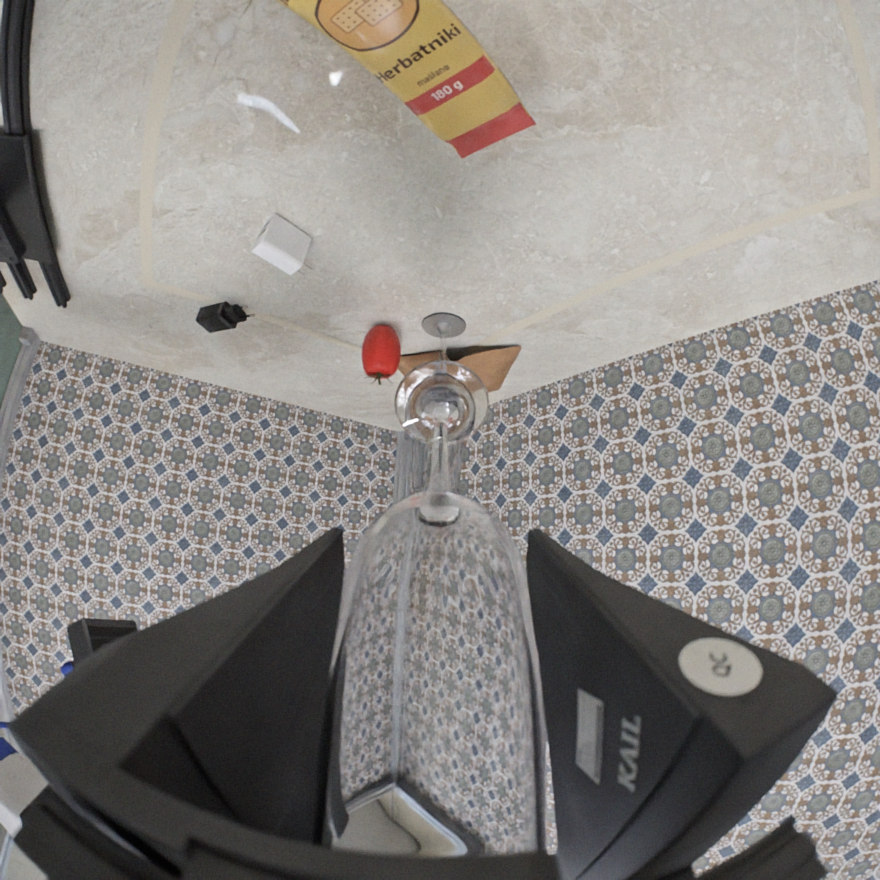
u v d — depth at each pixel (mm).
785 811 114
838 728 124
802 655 205
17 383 335
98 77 70
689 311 353
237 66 116
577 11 85
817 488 243
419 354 515
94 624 110
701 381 385
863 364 199
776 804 131
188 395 604
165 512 542
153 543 514
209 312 381
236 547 620
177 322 418
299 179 228
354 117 176
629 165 194
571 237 284
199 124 153
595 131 172
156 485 538
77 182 151
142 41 64
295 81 140
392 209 268
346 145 200
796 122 88
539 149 198
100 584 425
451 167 223
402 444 887
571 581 63
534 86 147
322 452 779
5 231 126
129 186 185
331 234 295
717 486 349
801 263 216
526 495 593
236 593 52
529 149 199
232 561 609
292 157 205
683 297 332
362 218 277
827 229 159
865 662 134
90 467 453
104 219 209
